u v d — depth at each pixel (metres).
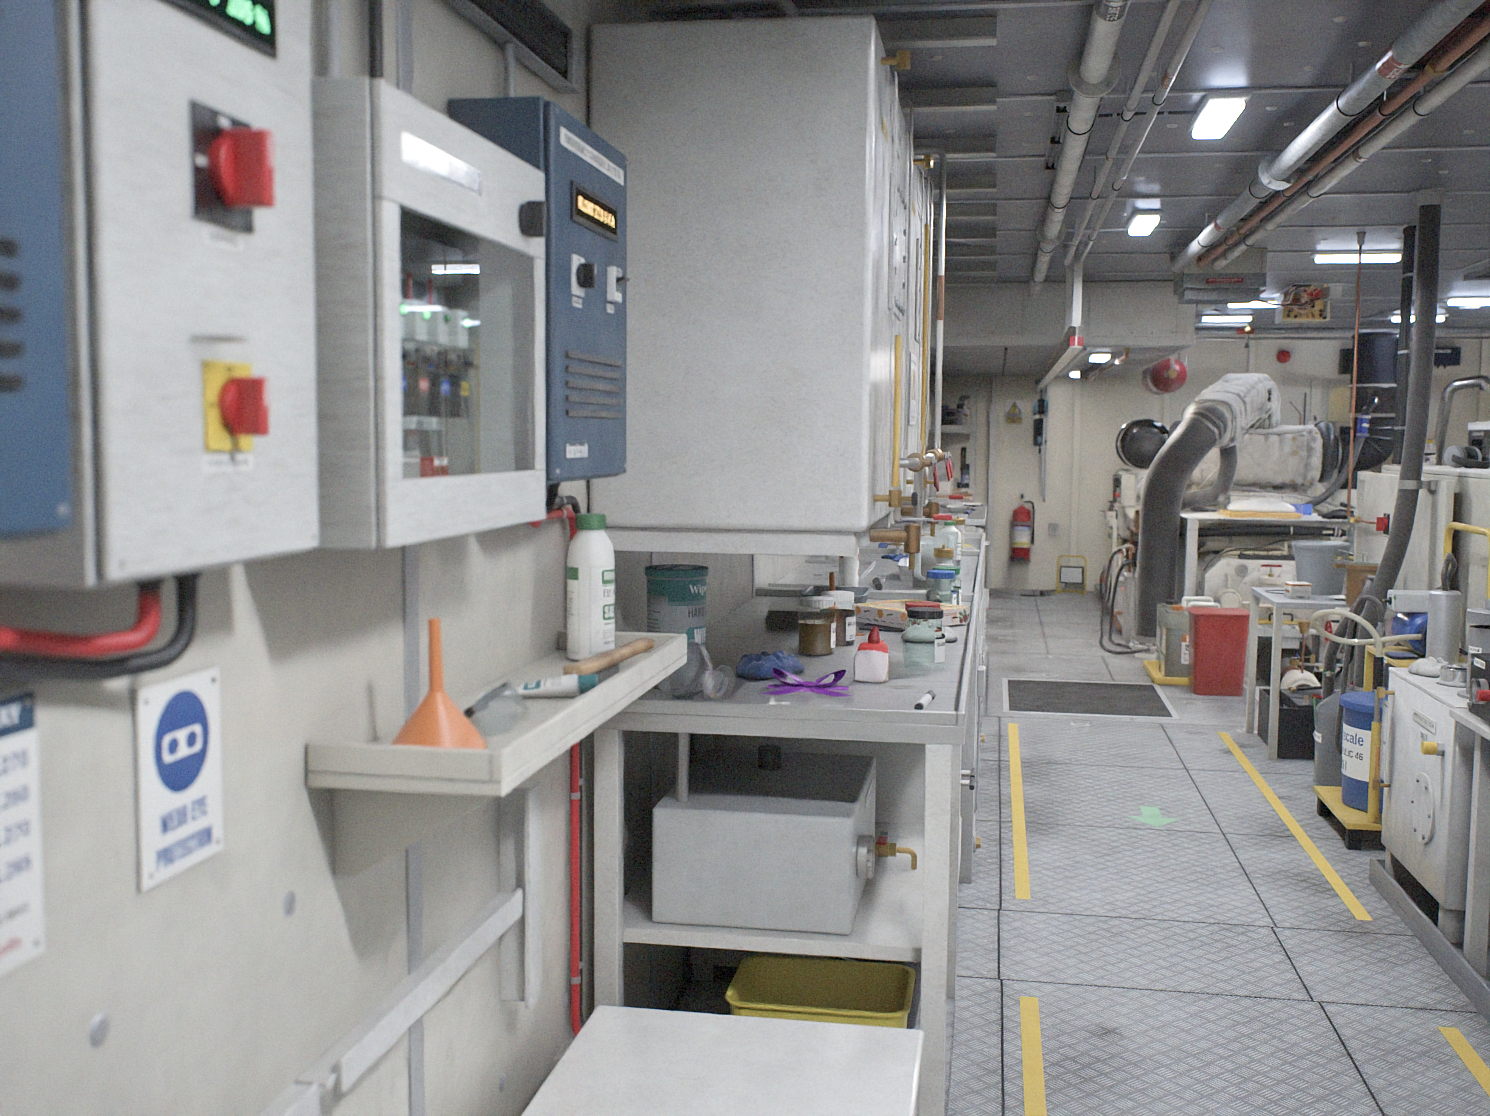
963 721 2.267
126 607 1.116
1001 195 5.108
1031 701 6.873
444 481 1.376
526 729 1.628
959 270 7.088
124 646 1.033
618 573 2.580
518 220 1.567
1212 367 11.544
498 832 1.979
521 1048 2.100
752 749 3.203
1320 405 11.432
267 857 1.344
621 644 2.207
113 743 1.104
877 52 2.271
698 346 2.307
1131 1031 3.067
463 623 1.829
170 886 1.185
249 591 1.300
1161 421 11.645
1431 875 3.613
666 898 2.447
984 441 11.894
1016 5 2.828
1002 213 5.520
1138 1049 2.977
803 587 4.262
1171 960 3.486
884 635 3.292
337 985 1.497
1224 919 3.787
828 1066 2.074
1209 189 4.946
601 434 1.956
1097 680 7.490
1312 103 3.666
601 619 2.101
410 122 1.277
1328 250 6.508
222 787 1.262
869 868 2.460
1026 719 6.440
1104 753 5.762
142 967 1.149
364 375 1.240
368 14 1.484
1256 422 9.039
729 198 2.278
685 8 2.483
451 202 1.376
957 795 3.085
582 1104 1.950
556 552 2.211
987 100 3.526
